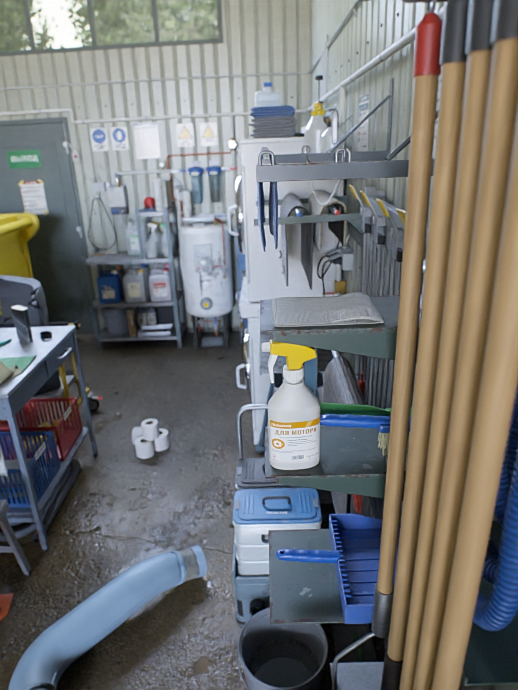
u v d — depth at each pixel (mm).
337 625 1904
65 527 2477
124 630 1928
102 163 4409
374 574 1014
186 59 4092
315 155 1665
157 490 2725
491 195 386
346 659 1774
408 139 884
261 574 1759
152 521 2498
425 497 563
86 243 4679
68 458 2672
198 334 4864
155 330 4751
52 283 4836
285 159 1671
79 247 4700
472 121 412
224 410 3520
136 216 4188
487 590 713
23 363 2275
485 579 658
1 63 4124
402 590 701
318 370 2173
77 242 4682
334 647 1815
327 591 984
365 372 1845
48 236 4664
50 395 3183
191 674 1755
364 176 911
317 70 3633
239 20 3979
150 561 2007
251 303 2747
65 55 4099
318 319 810
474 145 417
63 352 2610
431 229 517
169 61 4098
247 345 3002
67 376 3442
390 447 726
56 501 2609
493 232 395
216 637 1887
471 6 388
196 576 2106
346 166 905
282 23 3984
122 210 4433
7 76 4152
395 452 722
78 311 4941
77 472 2858
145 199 4415
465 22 436
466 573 463
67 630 1758
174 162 4399
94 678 1749
